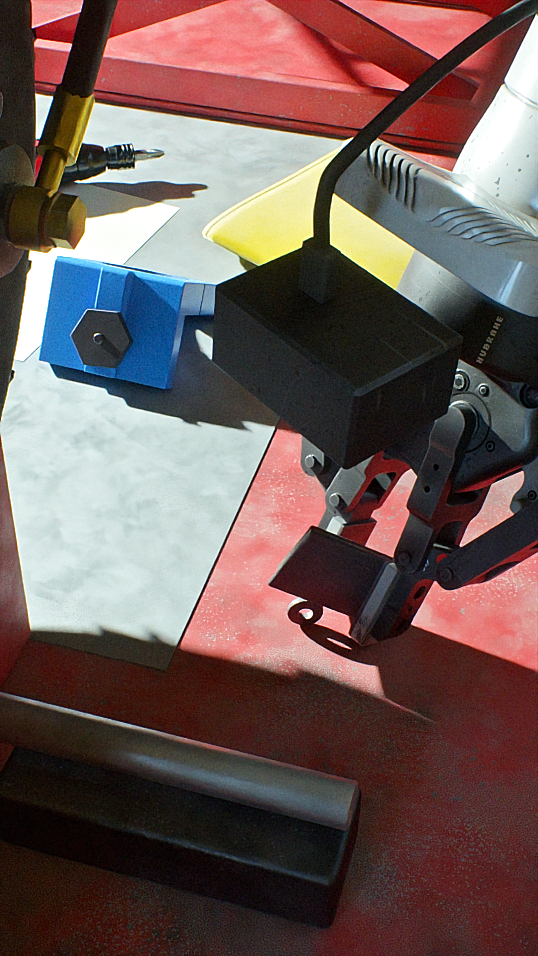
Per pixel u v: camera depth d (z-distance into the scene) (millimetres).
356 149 382
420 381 400
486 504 597
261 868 426
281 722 504
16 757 454
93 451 619
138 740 433
